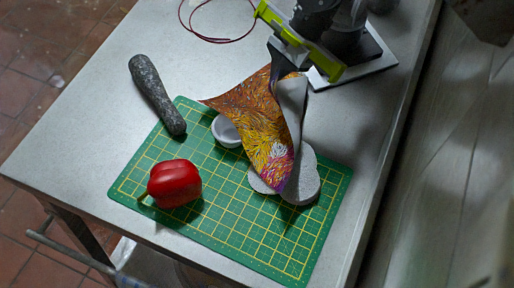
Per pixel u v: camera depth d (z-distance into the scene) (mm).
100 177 786
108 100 872
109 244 1548
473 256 277
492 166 305
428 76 786
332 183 790
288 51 736
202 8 1009
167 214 751
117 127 840
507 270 152
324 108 876
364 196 781
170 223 743
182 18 991
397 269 460
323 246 733
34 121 1799
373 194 684
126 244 1343
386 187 770
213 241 730
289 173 745
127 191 771
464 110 440
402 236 497
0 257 1515
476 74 449
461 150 396
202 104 870
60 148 814
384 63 926
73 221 969
